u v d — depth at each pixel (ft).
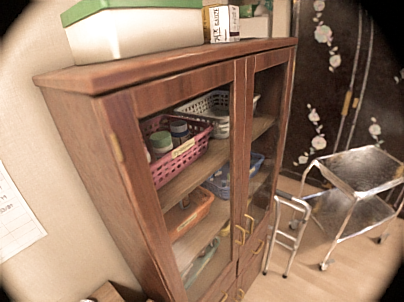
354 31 4.220
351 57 4.573
